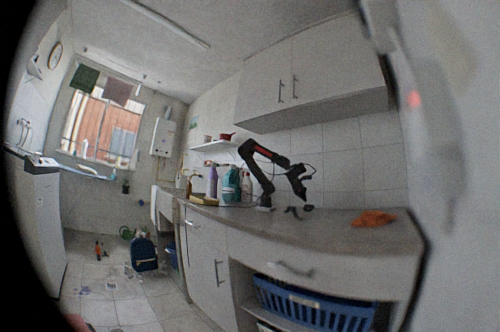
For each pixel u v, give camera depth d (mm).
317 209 890
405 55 281
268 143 1298
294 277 383
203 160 1803
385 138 854
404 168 759
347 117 990
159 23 949
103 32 683
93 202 922
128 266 692
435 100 170
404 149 782
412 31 237
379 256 295
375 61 678
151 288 602
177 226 826
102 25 603
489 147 85
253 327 467
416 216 467
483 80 79
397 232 352
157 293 584
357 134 949
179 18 978
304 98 840
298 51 960
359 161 904
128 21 759
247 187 1114
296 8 1064
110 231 1026
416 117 202
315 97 806
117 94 1237
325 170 1000
